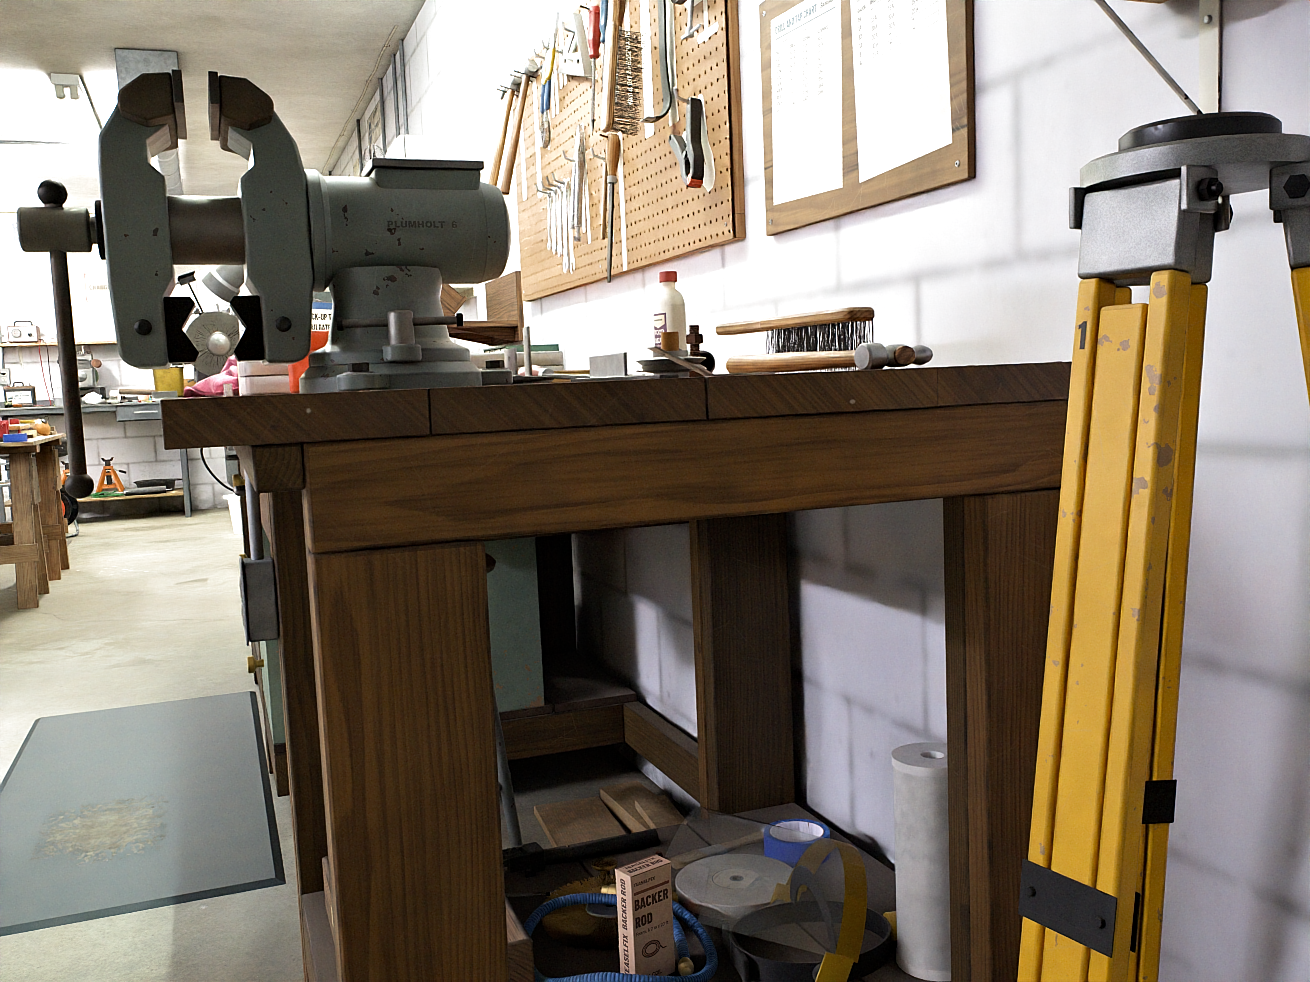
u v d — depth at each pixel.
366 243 1.066
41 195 1.004
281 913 2.041
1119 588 0.778
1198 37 1.068
